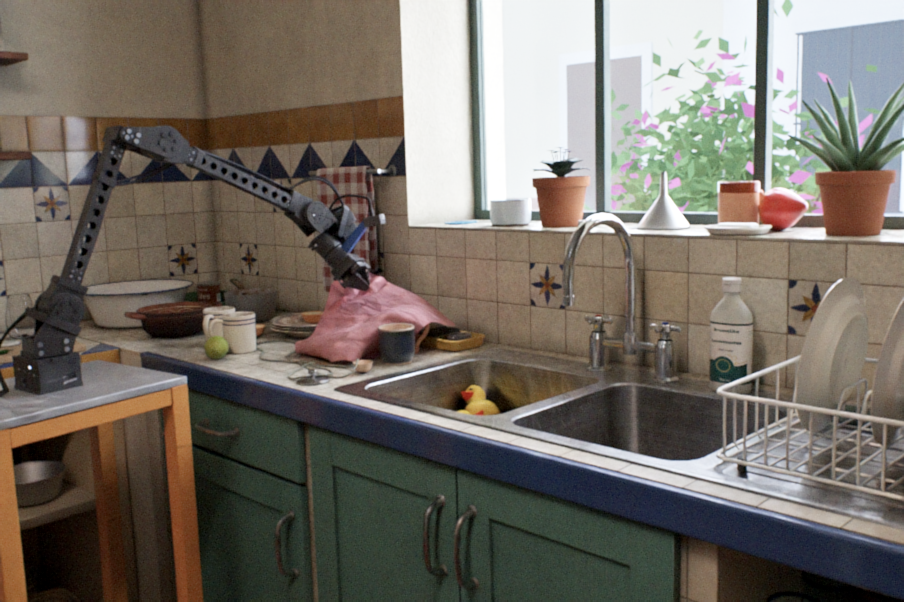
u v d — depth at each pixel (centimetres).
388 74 239.2
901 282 154.3
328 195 251.8
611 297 197.2
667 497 120.3
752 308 174.2
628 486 124.6
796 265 167.0
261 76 280.3
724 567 121.7
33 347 168.3
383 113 242.2
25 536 272.5
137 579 244.9
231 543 209.9
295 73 267.8
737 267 175.3
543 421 162.2
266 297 267.1
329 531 179.7
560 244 205.4
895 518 107.8
